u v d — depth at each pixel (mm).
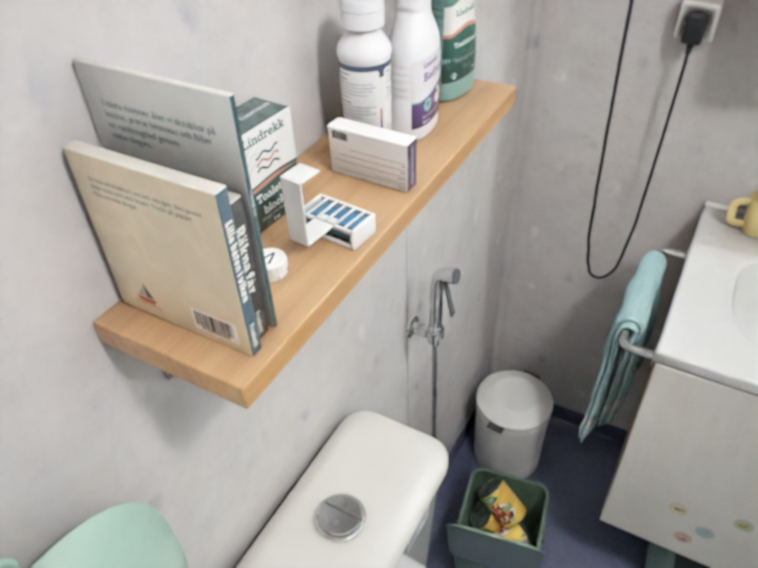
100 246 532
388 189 682
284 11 647
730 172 1342
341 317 976
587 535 1755
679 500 1280
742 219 1357
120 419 615
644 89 1328
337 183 694
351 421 1053
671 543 1370
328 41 729
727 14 1179
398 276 1128
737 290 1272
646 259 1344
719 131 1305
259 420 850
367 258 609
